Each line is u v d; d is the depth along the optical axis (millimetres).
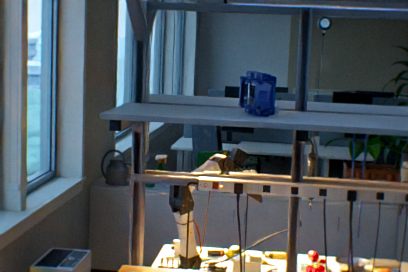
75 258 4109
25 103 4166
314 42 11476
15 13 4038
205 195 5379
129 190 5443
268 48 11572
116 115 2237
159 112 2329
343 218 5281
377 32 11344
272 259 3504
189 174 2693
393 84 11416
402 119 2421
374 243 5278
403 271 3403
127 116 2233
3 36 4062
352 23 11371
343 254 5315
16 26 4046
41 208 4319
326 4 2884
